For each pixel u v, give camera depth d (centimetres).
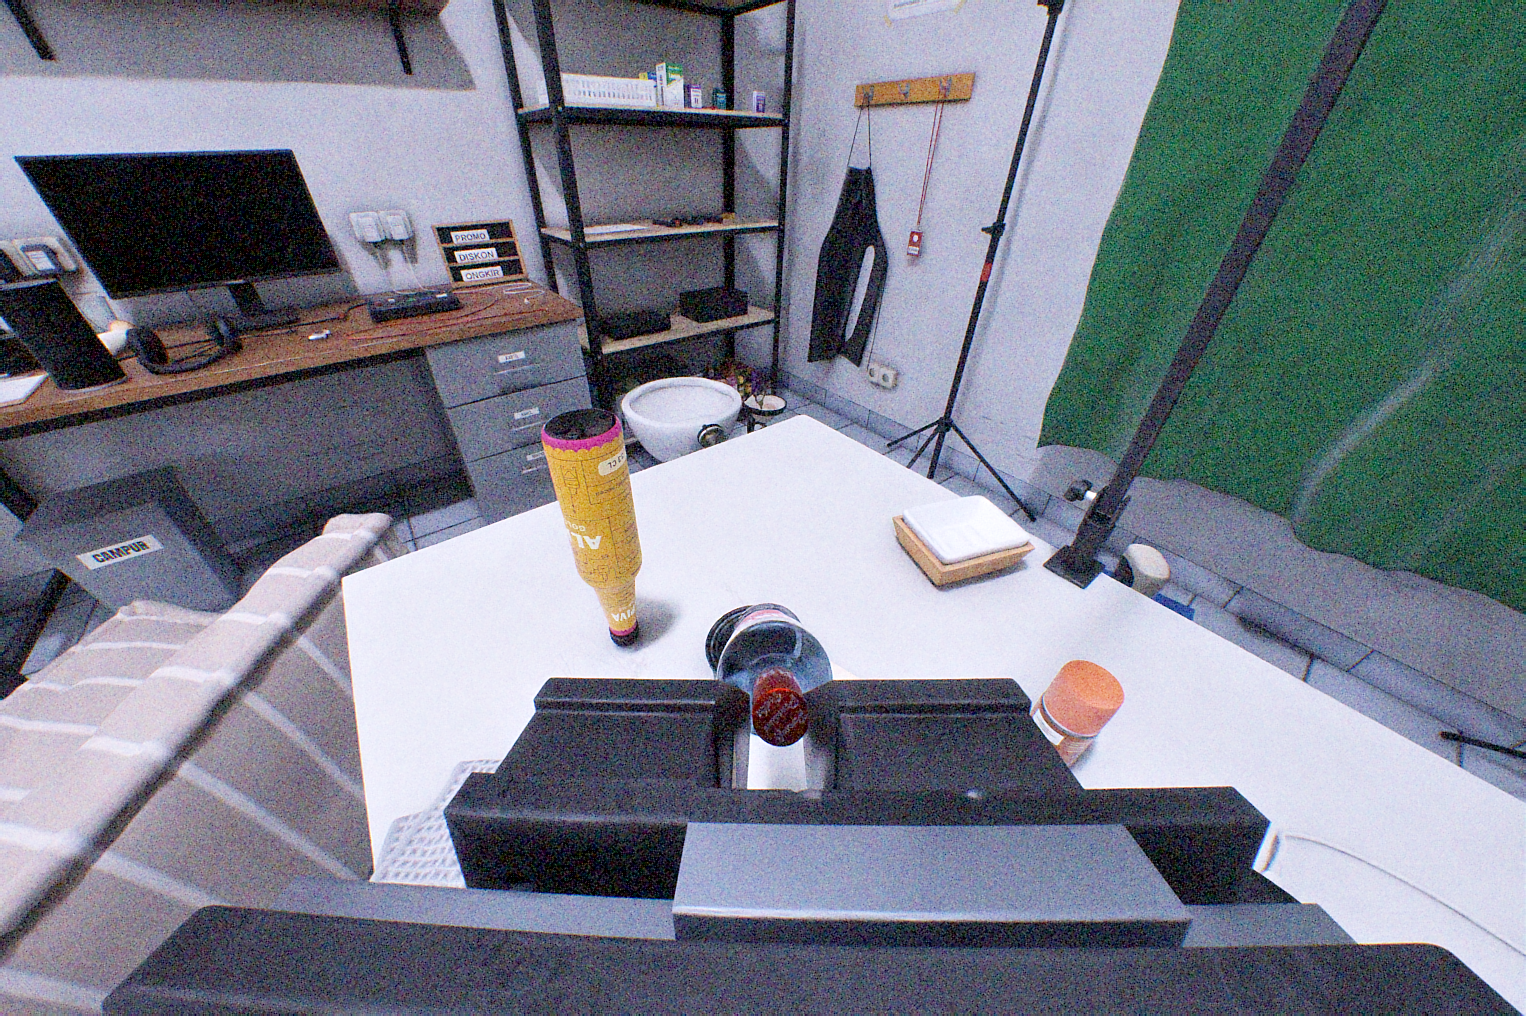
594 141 175.8
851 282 212.4
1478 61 69.6
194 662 63.8
